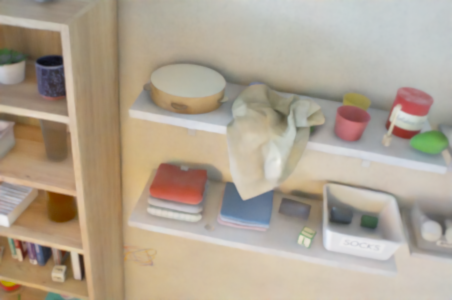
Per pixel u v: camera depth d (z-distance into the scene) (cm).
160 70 118.4
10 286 171.2
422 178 134.2
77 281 153.0
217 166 145.1
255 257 165.9
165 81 113.5
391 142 109.9
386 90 120.5
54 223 142.2
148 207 130.8
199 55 124.5
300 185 143.7
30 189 151.5
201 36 121.2
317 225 135.5
